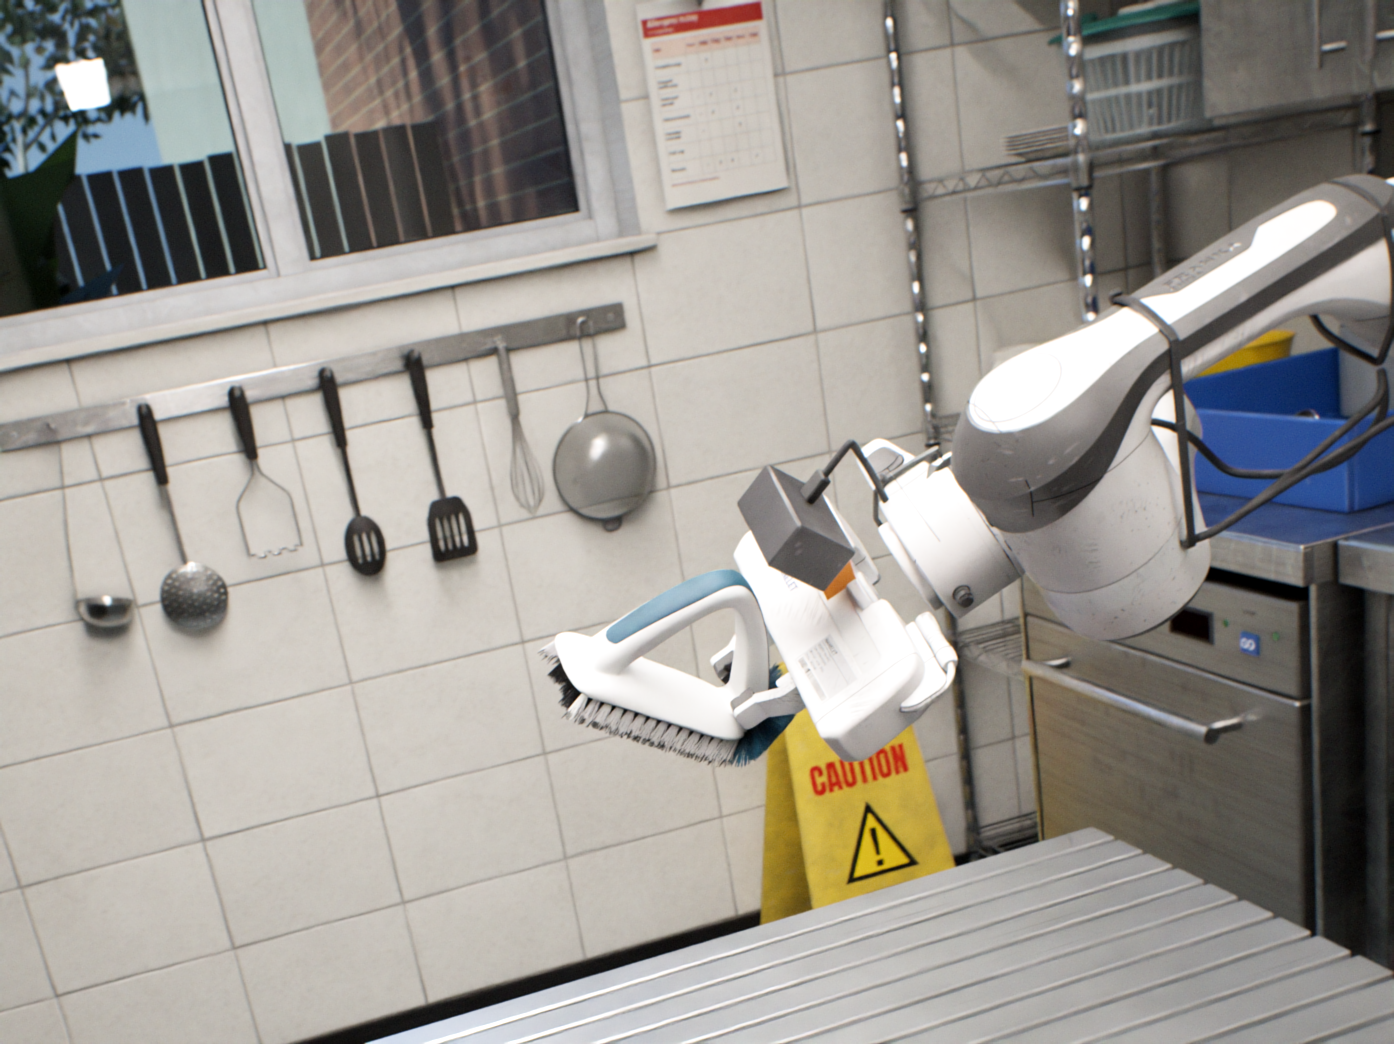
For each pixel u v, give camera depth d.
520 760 2.910
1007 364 0.886
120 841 2.748
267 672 2.733
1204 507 1.996
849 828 2.808
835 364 2.852
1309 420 1.860
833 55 2.693
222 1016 2.893
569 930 3.035
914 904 1.490
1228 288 0.851
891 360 2.879
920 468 1.023
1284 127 2.587
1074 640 2.274
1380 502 1.851
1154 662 2.099
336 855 2.864
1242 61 2.166
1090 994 1.279
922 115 2.764
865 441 2.911
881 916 1.479
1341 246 0.841
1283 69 2.099
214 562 2.655
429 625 2.787
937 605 1.035
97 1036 2.839
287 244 2.644
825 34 2.679
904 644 0.994
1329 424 1.830
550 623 2.847
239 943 2.861
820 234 2.776
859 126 2.739
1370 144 2.378
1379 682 1.782
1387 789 1.816
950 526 0.993
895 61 2.675
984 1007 1.291
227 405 2.580
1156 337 0.853
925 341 2.835
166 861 2.781
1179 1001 1.245
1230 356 2.515
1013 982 1.319
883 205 2.792
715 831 3.059
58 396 2.515
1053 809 2.460
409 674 2.803
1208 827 2.081
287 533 2.674
